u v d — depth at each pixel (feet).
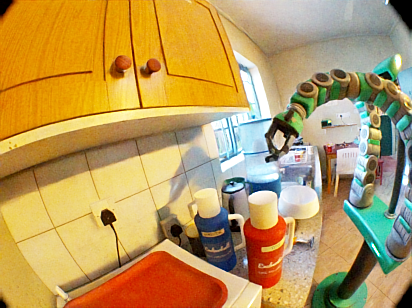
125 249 1.457
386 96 0.530
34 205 0.764
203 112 1.201
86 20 0.457
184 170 2.266
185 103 1.056
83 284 0.927
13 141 0.272
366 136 1.355
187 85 1.081
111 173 1.472
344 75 0.841
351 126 5.753
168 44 0.955
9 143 0.253
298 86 1.120
